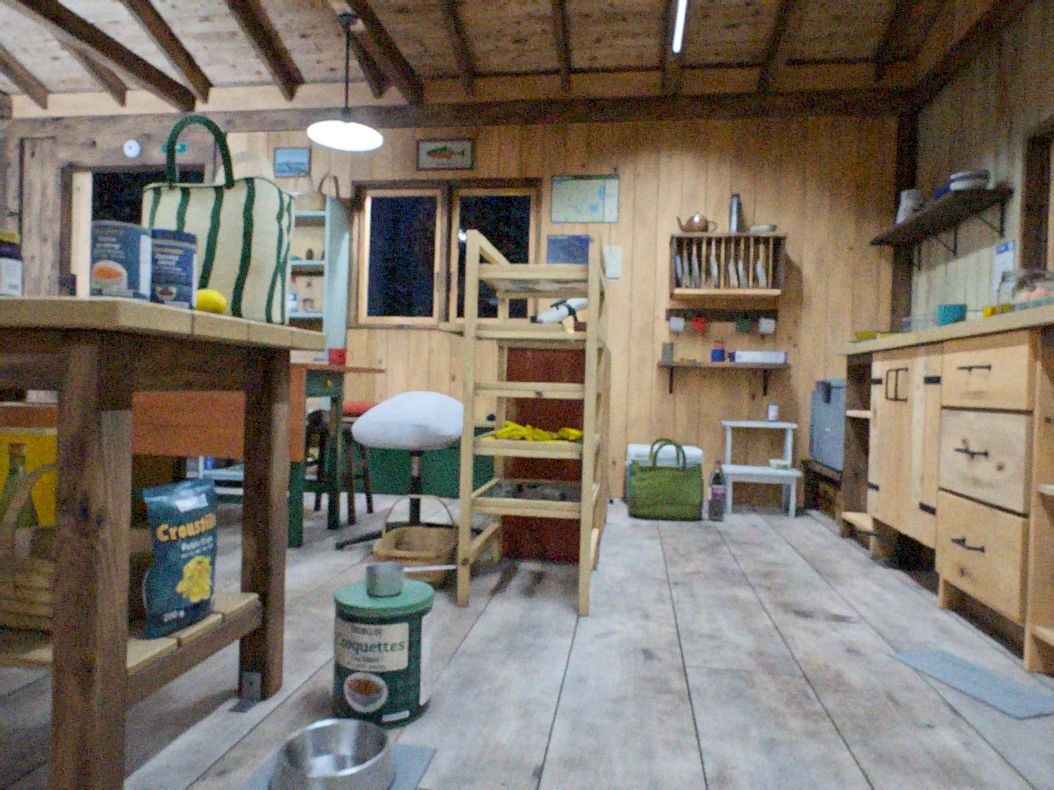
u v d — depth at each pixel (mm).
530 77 4241
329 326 4174
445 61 4232
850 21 3742
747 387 4062
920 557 2640
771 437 4045
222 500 2761
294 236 4470
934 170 3646
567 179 4208
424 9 3882
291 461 2703
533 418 2636
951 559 2065
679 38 3404
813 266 4002
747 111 4022
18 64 4508
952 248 3412
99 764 969
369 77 4220
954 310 2179
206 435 2671
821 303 3997
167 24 4126
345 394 4441
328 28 4061
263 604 1419
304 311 4292
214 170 4518
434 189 4416
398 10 3902
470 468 2051
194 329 1055
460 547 2055
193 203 1349
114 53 3868
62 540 957
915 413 2359
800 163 4008
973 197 2920
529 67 4226
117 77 4566
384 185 4411
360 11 3341
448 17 3754
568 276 2031
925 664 1709
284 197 1395
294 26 4067
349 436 3212
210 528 1255
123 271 950
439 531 2528
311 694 1459
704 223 3908
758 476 3687
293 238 4471
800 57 3996
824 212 3991
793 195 4016
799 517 3691
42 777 1133
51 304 913
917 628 1982
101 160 4653
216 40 4215
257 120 4480
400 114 4336
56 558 959
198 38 4211
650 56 4073
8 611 1160
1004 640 1904
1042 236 2771
